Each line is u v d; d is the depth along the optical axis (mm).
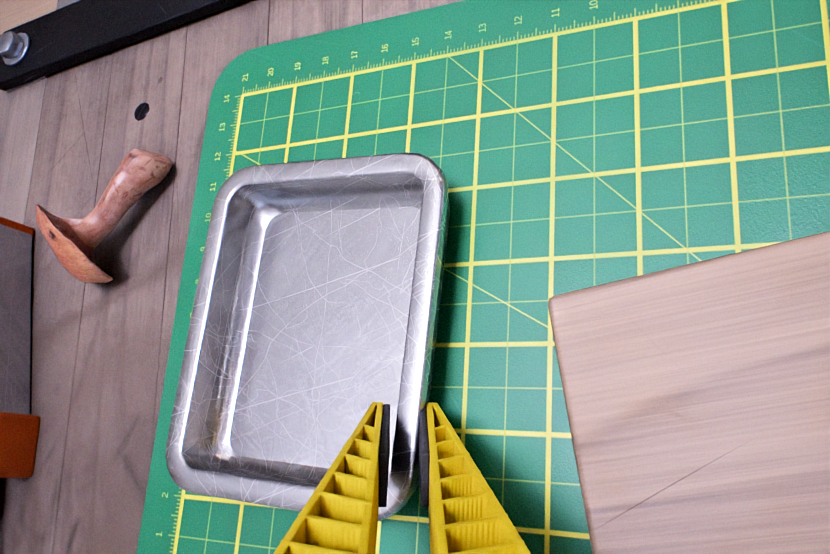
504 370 208
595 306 169
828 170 187
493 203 225
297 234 248
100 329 285
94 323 288
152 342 272
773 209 190
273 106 276
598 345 167
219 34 305
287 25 289
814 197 186
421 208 212
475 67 242
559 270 210
